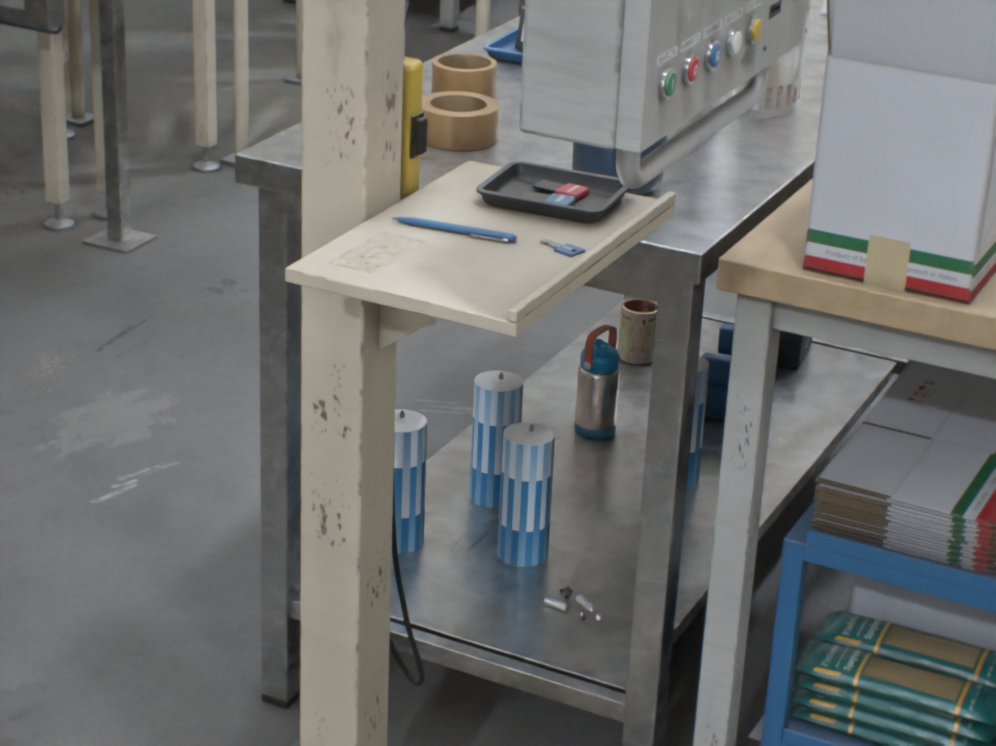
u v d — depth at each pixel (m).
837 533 2.654
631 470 3.382
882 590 2.943
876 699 2.728
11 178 5.040
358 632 2.426
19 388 3.976
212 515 3.554
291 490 2.893
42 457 3.722
